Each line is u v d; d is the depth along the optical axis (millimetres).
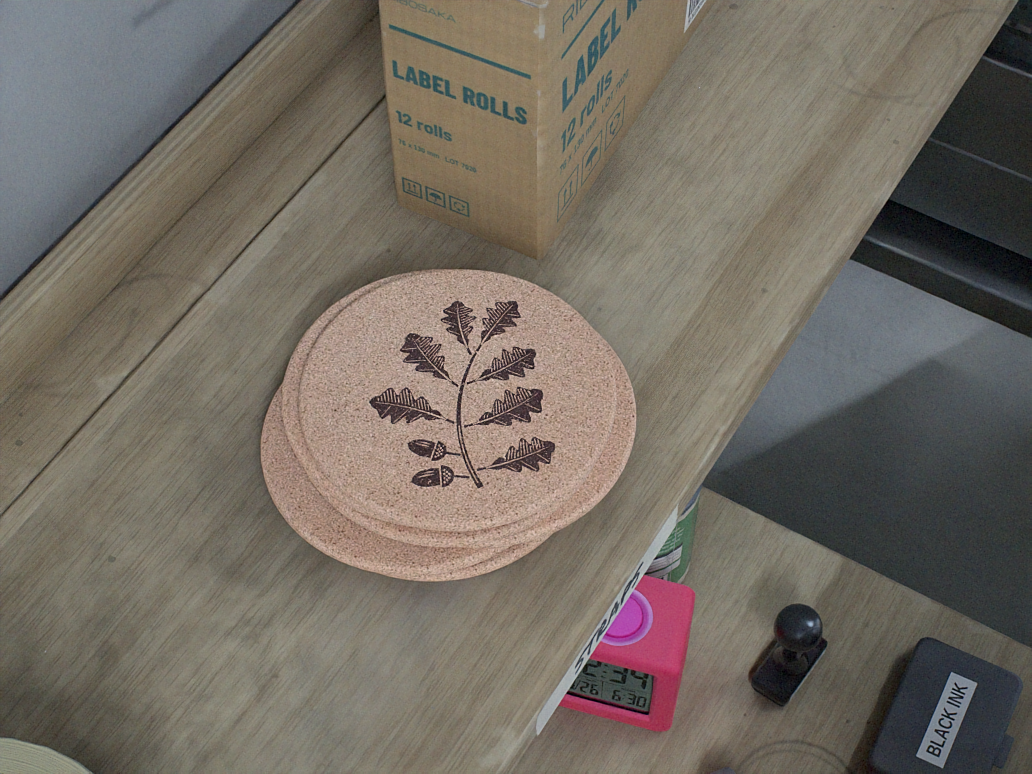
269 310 628
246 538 574
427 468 547
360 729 534
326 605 559
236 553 570
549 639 552
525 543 566
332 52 697
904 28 711
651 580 1021
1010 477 1343
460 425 556
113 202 618
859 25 712
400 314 582
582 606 558
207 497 583
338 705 539
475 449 551
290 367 576
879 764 1024
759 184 662
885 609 1102
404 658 548
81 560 569
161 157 631
